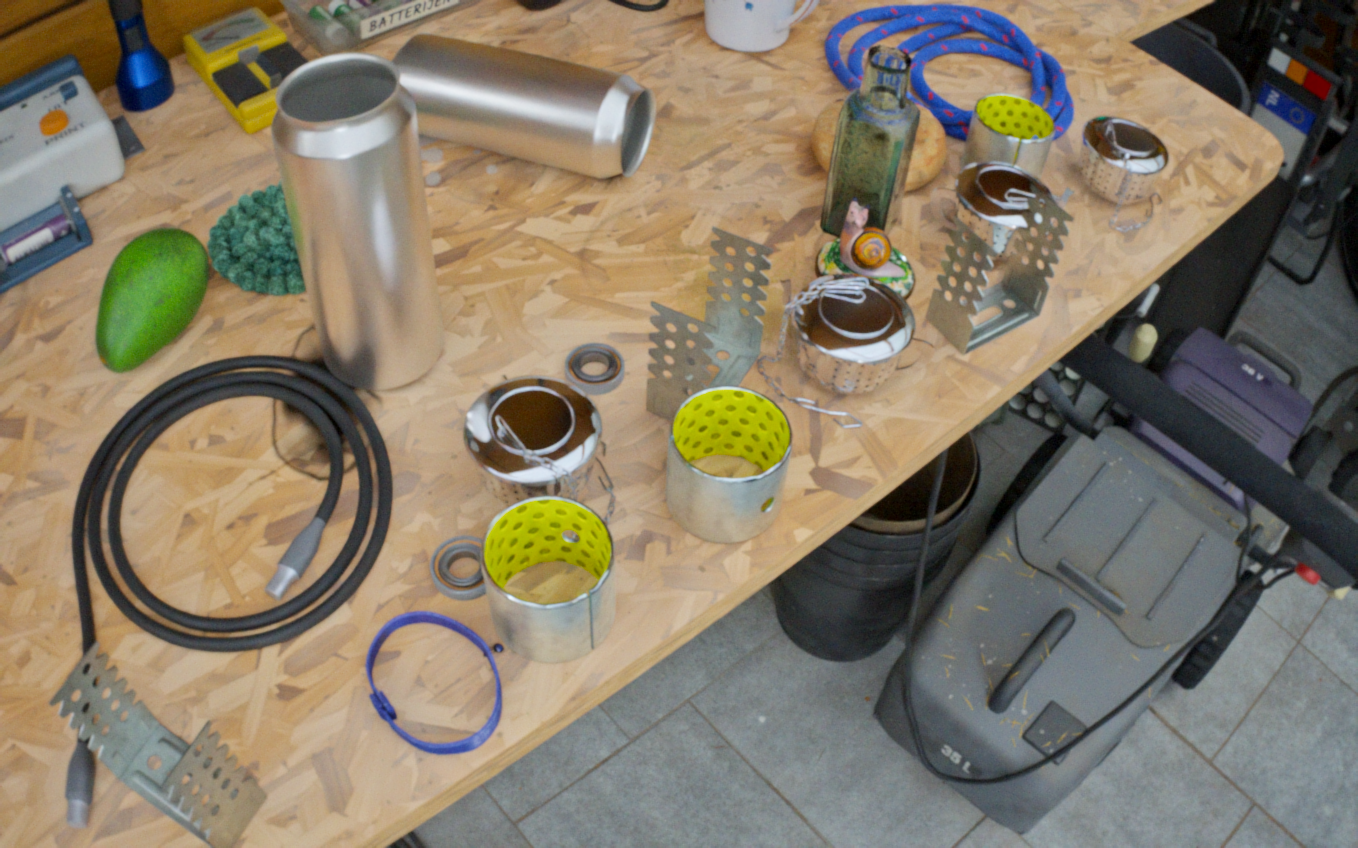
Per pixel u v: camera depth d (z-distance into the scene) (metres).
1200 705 1.498
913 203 0.687
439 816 1.343
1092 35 0.867
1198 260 1.853
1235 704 1.499
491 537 0.451
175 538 0.488
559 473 0.467
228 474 0.516
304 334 0.582
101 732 0.383
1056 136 0.742
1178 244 0.682
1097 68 0.828
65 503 0.495
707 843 1.346
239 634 0.458
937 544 1.289
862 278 0.555
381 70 0.472
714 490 0.479
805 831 1.363
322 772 0.419
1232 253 1.790
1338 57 1.548
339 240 0.473
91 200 0.653
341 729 0.433
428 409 0.552
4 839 0.374
